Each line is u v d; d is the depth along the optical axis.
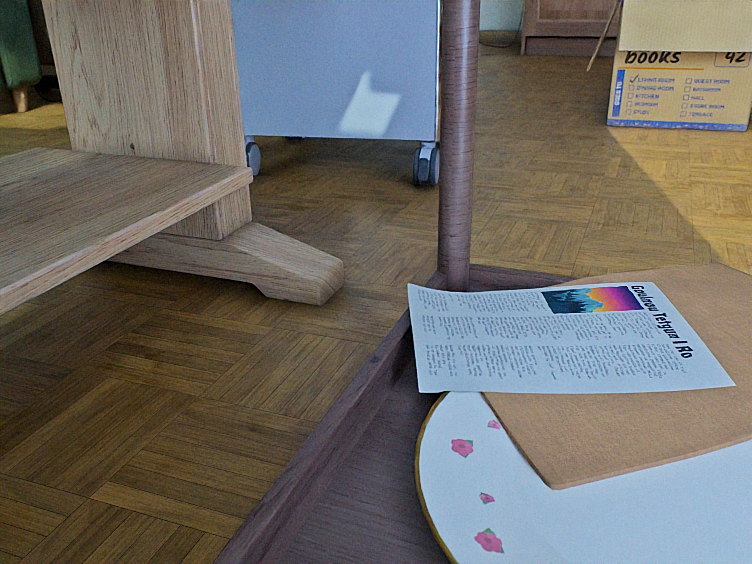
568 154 1.600
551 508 0.388
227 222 0.939
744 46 1.632
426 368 0.490
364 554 0.367
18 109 2.174
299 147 1.710
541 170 1.484
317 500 0.404
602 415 0.454
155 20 0.836
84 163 0.891
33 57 2.134
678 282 0.602
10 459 0.644
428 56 1.300
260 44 1.354
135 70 0.873
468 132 0.585
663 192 1.329
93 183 0.809
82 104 0.923
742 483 0.404
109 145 0.934
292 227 1.193
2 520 0.574
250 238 0.950
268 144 1.744
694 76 1.749
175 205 0.734
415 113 1.348
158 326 0.874
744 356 0.498
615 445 0.429
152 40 0.848
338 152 1.658
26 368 0.789
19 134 1.889
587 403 0.465
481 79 2.620
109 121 0.918
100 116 0.920
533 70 2.799
